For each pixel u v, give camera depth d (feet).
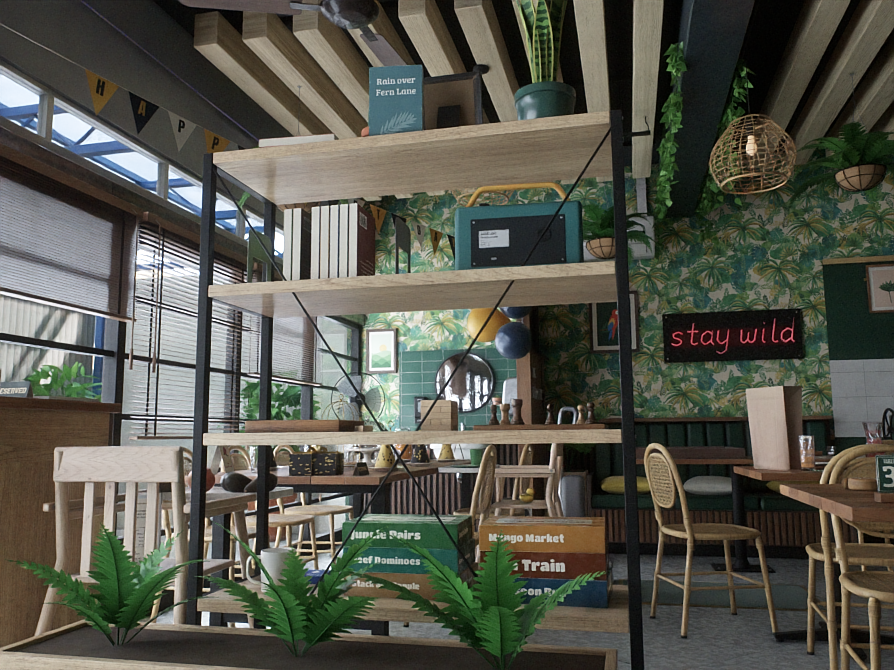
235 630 5.272
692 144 16.009
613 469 20.420
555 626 4.883
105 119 12.064
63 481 6.257
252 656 4.723
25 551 6.454
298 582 4.940
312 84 14.465
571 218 5.602
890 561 8.829
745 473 11.188
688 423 20.260
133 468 6.137
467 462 15.169
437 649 4.845
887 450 8.352
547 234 5.615
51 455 6.786
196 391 5.708
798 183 20.664
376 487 10.476
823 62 15.827
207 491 7.963
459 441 5.186
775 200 20.750
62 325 23.959
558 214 5.620
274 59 13.384
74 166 11.072
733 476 16.795
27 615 6.449
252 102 16.899
